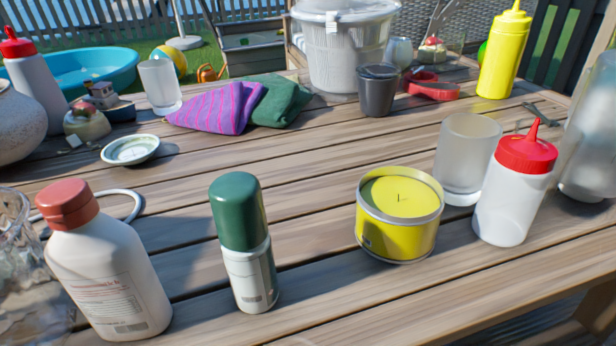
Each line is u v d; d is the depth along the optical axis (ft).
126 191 1.682
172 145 2.086
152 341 1.059
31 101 1.940
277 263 1.289
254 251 0.960
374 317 1.089
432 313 1.090
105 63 11.632
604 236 1.319
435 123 2.174
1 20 13.125
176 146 2.073
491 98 2.402
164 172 1.843
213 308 1.144
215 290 1.232
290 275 1.240
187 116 2.211
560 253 1.262
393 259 1.250
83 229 0.824
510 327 3.476
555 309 3.612
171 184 1.747
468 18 4.435
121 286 0.913
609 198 1.496
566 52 5.748
